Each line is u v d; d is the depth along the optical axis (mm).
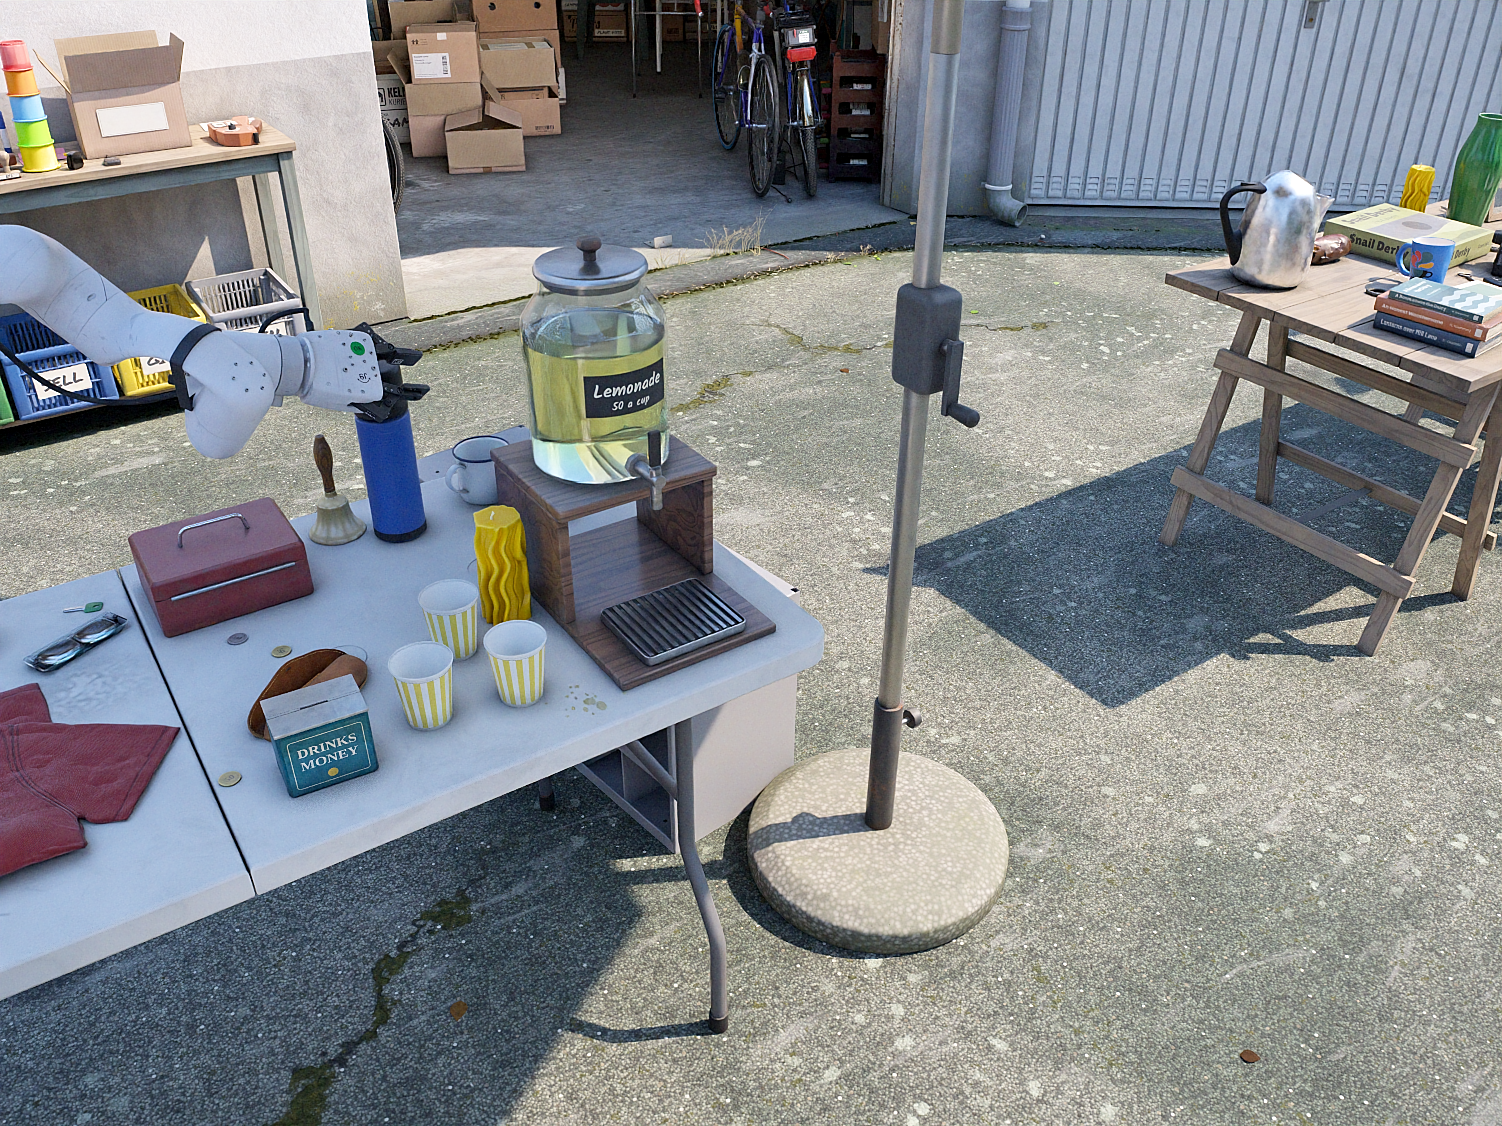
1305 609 2966
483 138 6344
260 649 1557
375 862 2238
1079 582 3064
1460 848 2276
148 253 3989
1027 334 4503
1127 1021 1951
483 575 1566
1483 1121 1789
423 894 2174
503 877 2211
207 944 2069
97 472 3540
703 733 2170
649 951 2070
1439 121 5677
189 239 4043
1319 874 2222
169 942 2071
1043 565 3132
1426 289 2503
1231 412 3937
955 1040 1921
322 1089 1835
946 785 2309
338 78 4082
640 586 1663
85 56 3324
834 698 2662
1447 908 2150
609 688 1494
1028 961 2055
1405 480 3547
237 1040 1907
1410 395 2867
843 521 3317
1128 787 2423
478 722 1437
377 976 2018
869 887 2089
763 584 1695
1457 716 2614
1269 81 5612
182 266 4068
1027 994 1997
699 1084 1852
